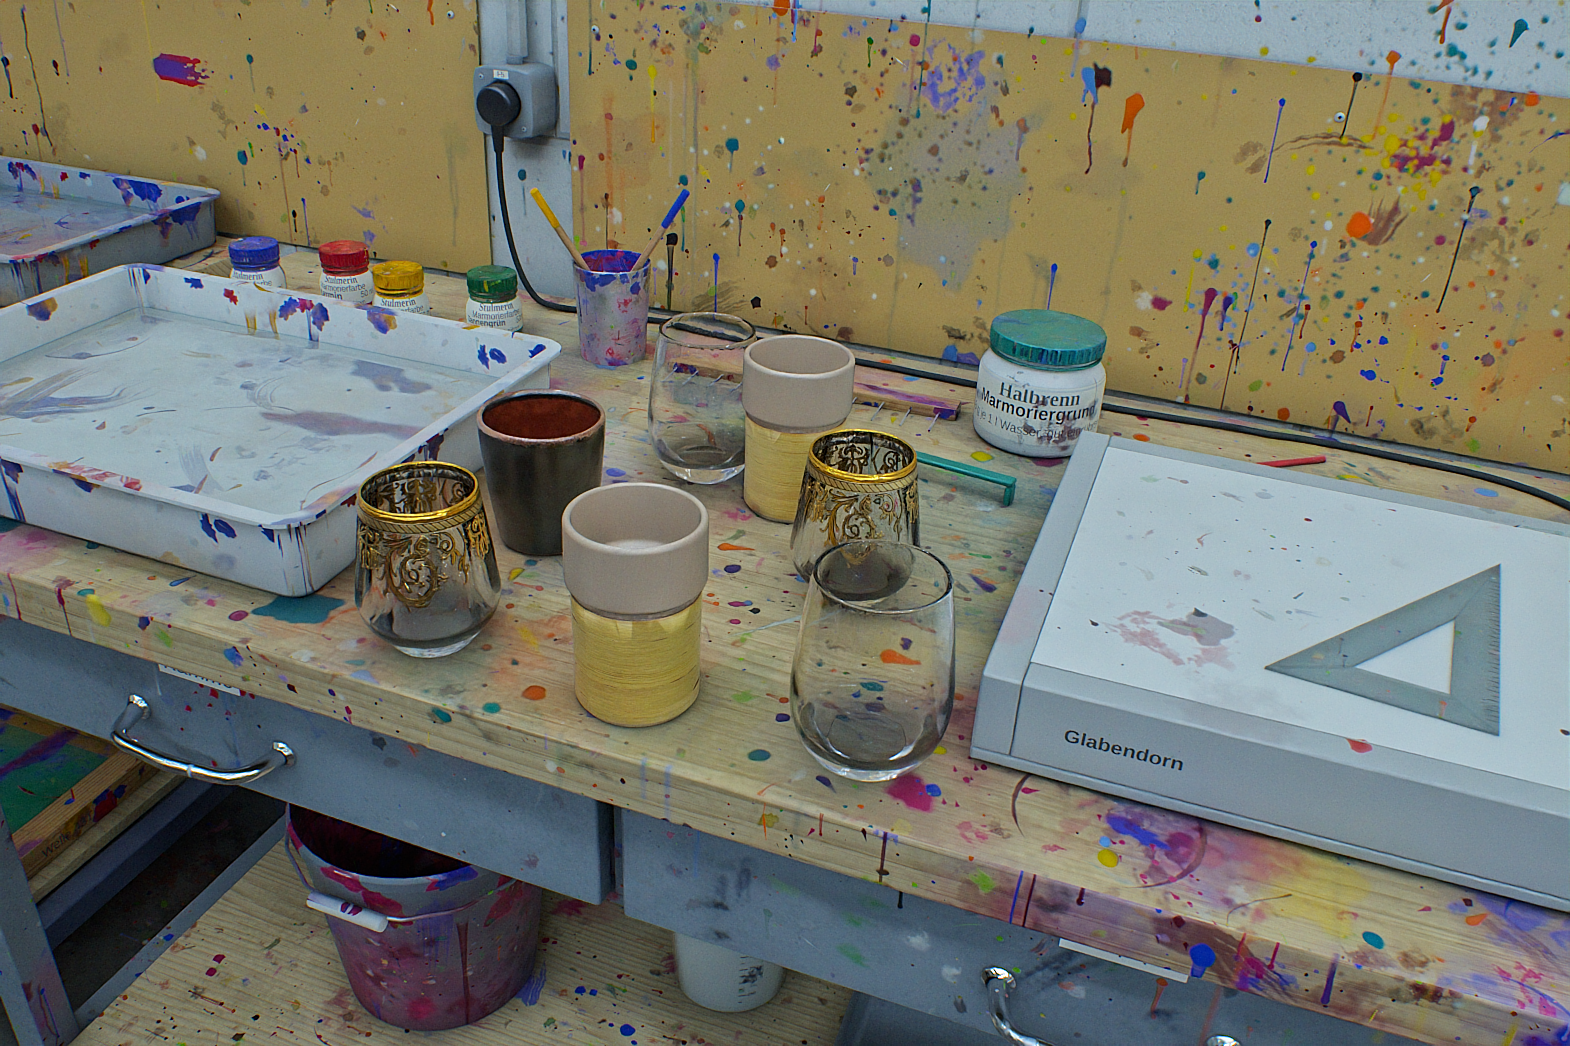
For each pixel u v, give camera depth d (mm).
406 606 731
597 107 1240
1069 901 638
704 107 1203
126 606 802
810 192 1204
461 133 1305
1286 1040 683
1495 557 821
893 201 1180
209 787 1607
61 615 827
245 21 1335
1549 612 764
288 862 1484
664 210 1264
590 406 886
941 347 1227
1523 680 699
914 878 667
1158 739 660
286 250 1458
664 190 1255
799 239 1228
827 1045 1303
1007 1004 715
